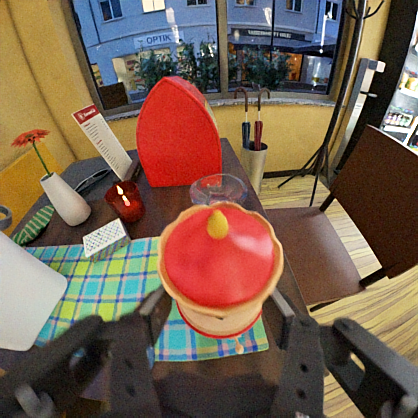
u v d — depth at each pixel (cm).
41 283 17.1
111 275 23.6
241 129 123.9
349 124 114.2
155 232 29.8
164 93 24.9
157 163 35.2
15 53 53.5
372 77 91.5
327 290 42.5
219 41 89.4
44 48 62.5
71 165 57.1
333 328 5.3
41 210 37.0
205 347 16.3
